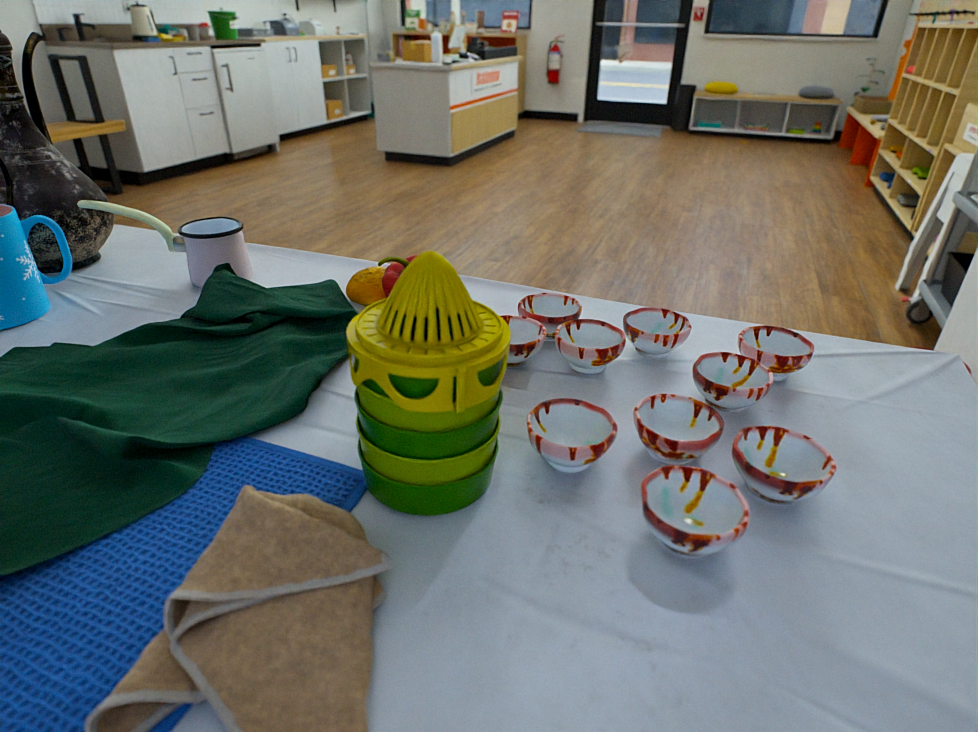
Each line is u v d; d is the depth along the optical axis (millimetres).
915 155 3875
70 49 4020
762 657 355
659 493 444
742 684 341
